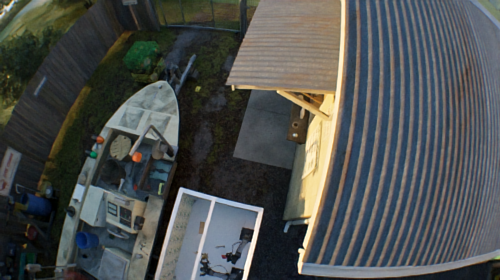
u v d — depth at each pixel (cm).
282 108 458.4
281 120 445.6
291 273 316.7
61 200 358.4
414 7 98.1
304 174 273.2
